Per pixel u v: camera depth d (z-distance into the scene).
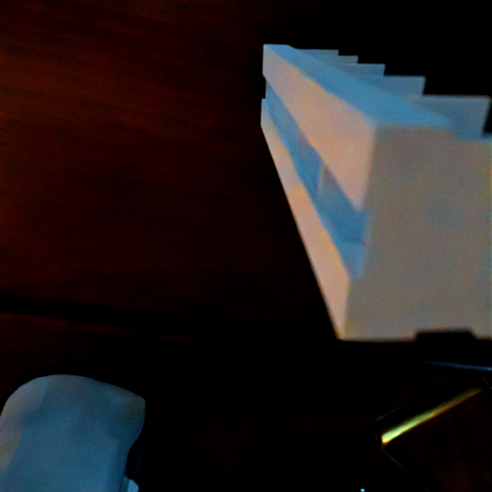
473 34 0.166
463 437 0.272
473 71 0.172
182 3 0.155
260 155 0.183
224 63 0.165
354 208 0.080
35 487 0.175
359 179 0.051
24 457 0.187
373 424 0.266
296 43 0.164
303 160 0.102
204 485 0.284
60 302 0.213
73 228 0.193
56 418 0.206
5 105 0.168
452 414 0.261
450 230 0.053
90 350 0.226
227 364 0.236
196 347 0.229
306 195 0.083
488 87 0.176
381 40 0.165
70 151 0.178
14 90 0.166
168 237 0.198
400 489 0.298
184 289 0.212
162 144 0.178
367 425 0.266
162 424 0.255
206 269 0.208
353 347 0.243
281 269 0.210
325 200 0.079
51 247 0.197
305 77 0.084
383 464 0.285
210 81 0.168
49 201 0.187
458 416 0.262
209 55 0.164
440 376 0.250
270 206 0.194
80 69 0.164
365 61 0.168
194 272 0.208
